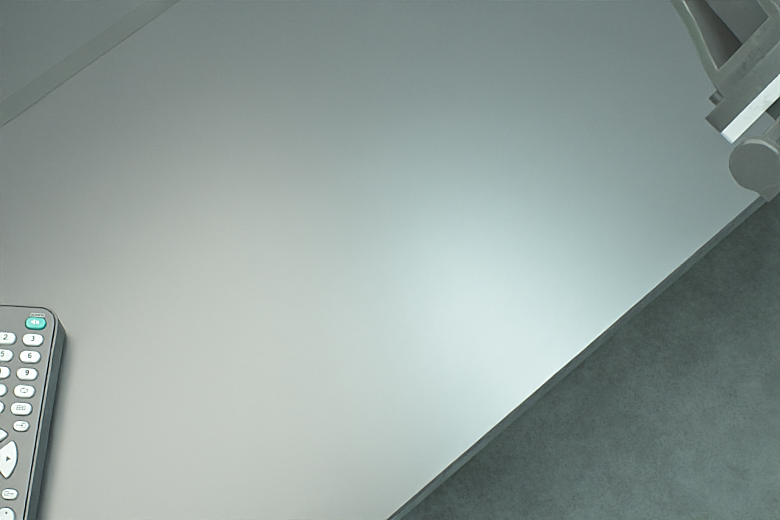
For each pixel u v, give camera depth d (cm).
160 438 66.9
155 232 71.3
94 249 70.9
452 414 67.5
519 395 67.9
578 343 69.0
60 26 76.3
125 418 67.2
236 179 72.5
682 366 144.9
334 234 71.3
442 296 70.0
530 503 138.9
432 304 69.8
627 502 139.0
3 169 72.7
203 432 67.0
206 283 70.1
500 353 68.7
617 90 74.9
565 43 76.1
